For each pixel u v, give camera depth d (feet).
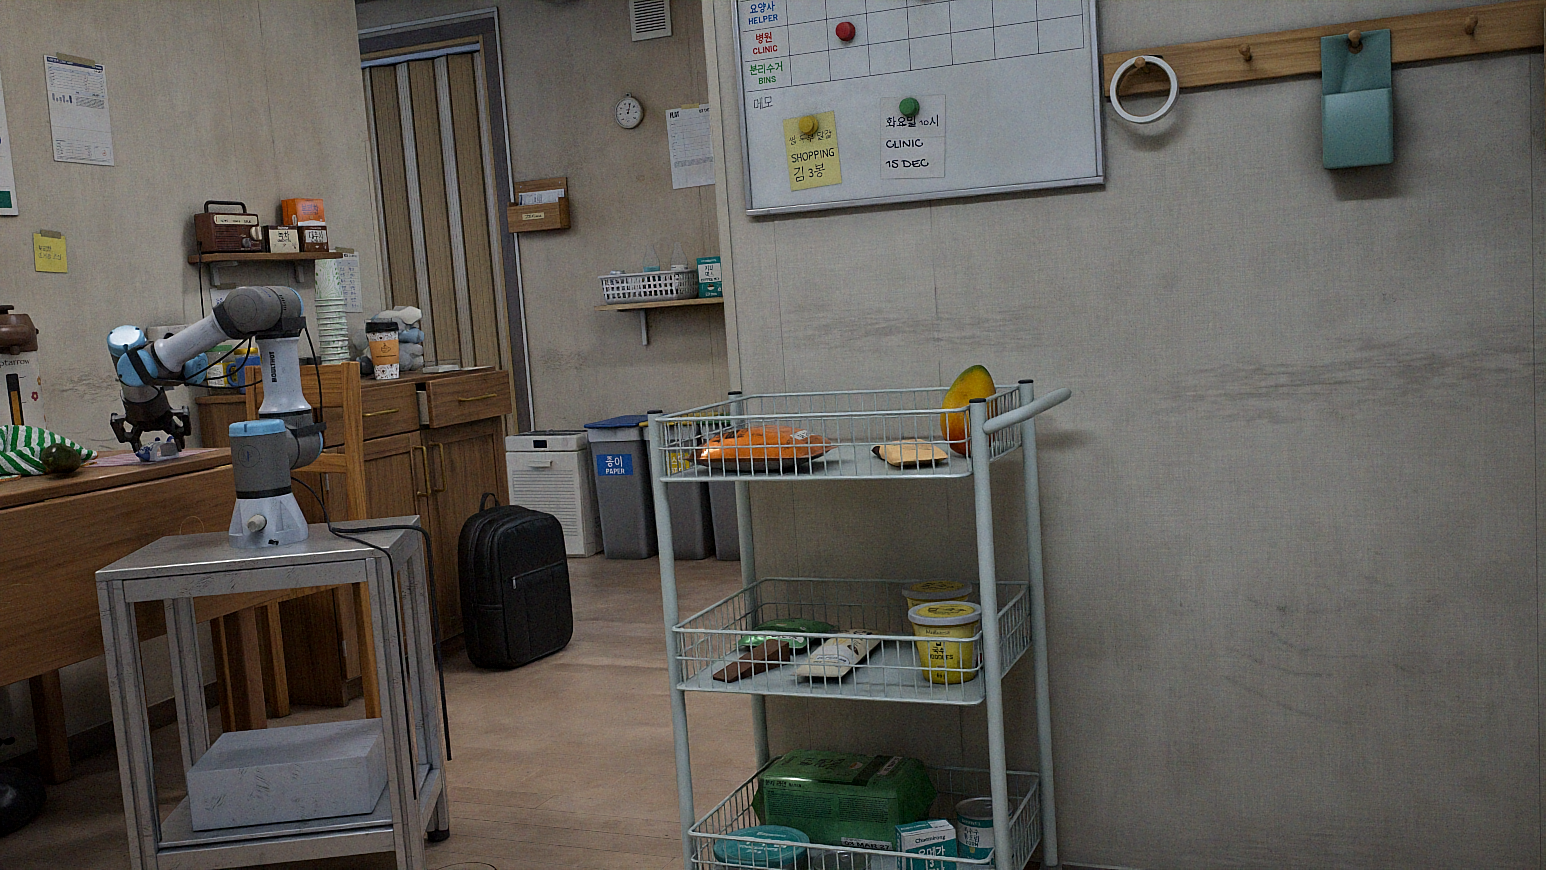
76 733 10.827
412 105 19.356
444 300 19.651
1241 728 6.773
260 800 7.741
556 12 18.099
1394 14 6.133
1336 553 6.505
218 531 8.911
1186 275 6.608
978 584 7.051
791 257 7.364
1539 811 6.310
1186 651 6.828
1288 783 6.720
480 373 13.308
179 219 11.882
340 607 11.662
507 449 17.983
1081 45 6.619
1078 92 6.652
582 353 18.586
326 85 13.583
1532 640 6.234
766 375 7.504
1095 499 6.907
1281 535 6.590
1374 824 6.591
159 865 7.543
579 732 10.634
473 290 19.383
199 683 8.494
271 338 8.111
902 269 7.139
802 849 6.667
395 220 19.778
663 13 17.492
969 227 6.979
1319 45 6.222
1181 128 6.534
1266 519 6.607
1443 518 6.311
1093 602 6.975
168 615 8.358
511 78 18.478
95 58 11.139
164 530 8.517
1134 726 6.974
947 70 6.880
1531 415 6.123
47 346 10.679
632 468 17.232
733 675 6.585
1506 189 6.052
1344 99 6.041
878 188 7.090
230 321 7.817
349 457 10.691
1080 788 7.121
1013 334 6.961
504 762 10.062
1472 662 6.340
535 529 12.811
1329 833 6.676
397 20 19.049
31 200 10.581
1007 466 7.057
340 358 12.634
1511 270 6.083
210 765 7.794
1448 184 6.135
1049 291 6.865
